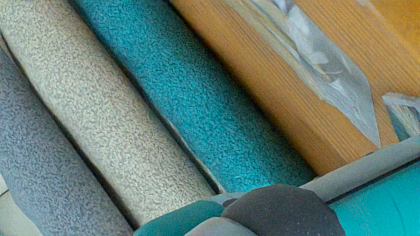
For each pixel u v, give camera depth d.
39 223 0.699
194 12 0.693
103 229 0.659
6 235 1.121
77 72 0.704
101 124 0.690
